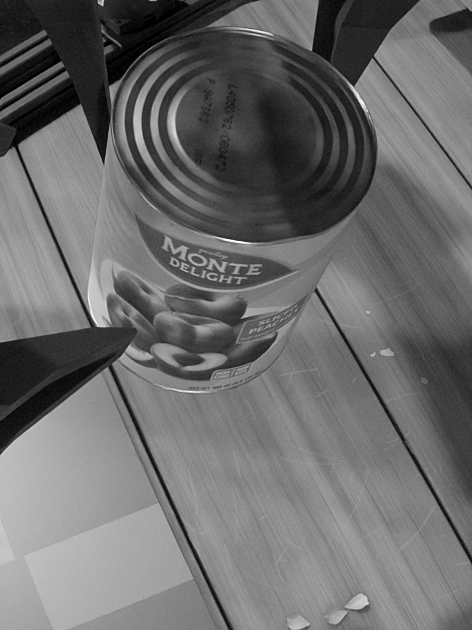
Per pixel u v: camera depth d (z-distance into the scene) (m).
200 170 0.269
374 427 0.601
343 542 0.562
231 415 0.604
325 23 0.331
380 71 0.761
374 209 0.688
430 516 0.570
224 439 0.596
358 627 0.535
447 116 0.737
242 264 0.270
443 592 0.545
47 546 0.554
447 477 0.583
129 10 0.730
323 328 0.637
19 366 0.221
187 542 0.562
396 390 0.614
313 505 0.574
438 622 0.536
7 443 0.241
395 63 0.766
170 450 0.592
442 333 0.636
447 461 0.588
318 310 0.644
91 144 0.718
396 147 0.719
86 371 0.258
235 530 0.565
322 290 0.652
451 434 0.598
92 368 0.259
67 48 0.305
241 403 0.609
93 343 0.246
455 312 0.644
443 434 0.598
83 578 0.545
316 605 0.542
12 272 0.658
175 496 0.576
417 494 0.577
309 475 0.584
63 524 0.562
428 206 0.690
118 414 0.600
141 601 0.538
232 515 0.570
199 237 0.262
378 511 0.572
